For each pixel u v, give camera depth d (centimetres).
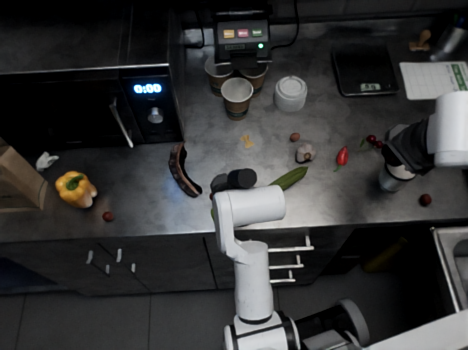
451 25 120.1
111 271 132.5
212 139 113.3
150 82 88.9
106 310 178.2
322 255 127.6
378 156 109.4
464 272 108.8
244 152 111.0
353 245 135.7
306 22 125.0
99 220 102.2
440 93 118.8
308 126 114.7
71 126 103.8
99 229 101.1
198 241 107.8
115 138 108.7
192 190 103.6
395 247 144.6
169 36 92.8
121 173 108.7
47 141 108.2
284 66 125.7
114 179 107.8
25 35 93.9
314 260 132.9
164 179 107.5
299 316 175.3
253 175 65.7
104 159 110.9
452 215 100.8
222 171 108.3
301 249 106.4
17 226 101.9
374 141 109.8
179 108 103.8
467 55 126.2
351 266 168.1
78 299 180.8
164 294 181.0
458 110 60.7
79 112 98.6
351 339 110.9
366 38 130.7
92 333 173.7
